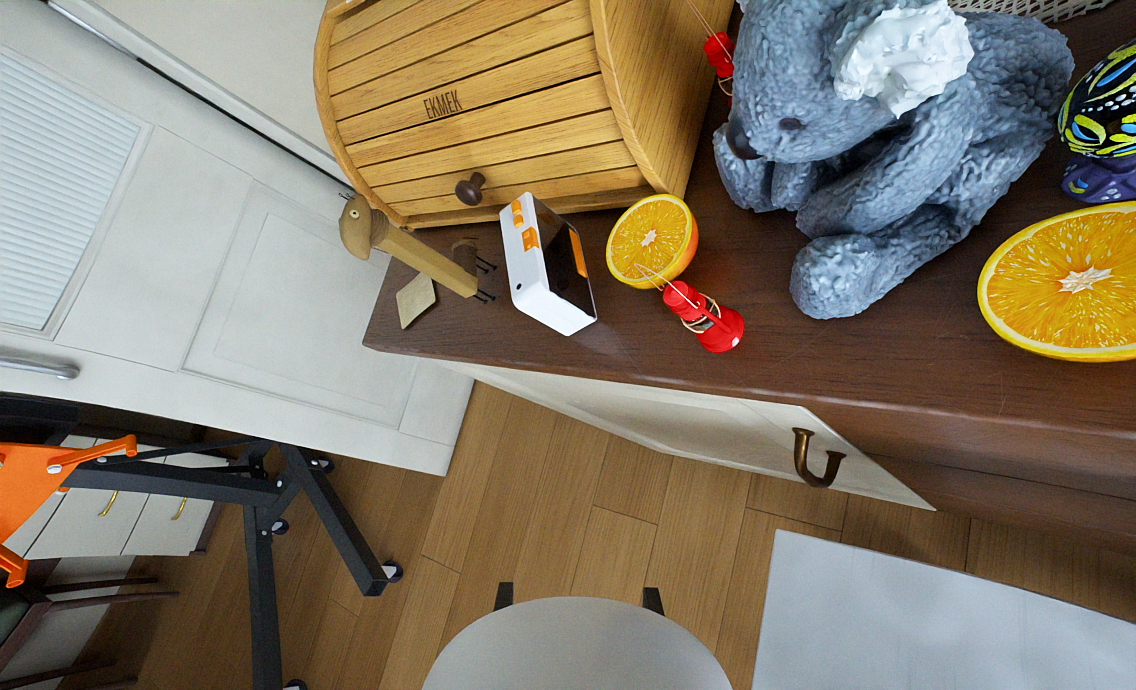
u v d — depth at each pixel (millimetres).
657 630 138
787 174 404
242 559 2451
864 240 362
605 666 122
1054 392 327
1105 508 561
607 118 469
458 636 145
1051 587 969
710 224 495
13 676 2726
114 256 1216
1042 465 461
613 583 1411
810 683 465
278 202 1447
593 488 1527
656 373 481
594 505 1511
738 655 1198
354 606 1945
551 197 584
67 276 1186
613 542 1445
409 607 1793
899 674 435
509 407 1802
